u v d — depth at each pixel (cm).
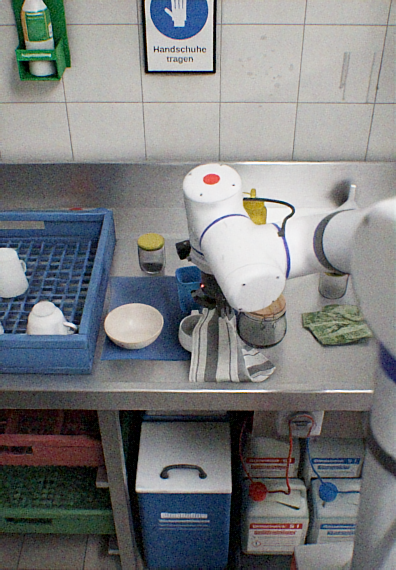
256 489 188.5
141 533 188.3
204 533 185.5
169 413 187.8
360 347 147.2
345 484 187.7
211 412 187.3
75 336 135.4
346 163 180.2
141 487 172.0
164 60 164.2
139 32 161.3
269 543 194.1
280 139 179.0
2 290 157.6
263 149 181.0
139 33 161.4
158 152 181.9
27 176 183.6
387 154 181.5
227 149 181.1
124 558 185.2
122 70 167.4
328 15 158.2
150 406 138.1
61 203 189.0
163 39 160.9
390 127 176.4
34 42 153.6
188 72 166.1
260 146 180.4
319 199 187.3
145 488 171.8
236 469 223.0
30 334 136.0
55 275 166.8
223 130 177.6
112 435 150.5
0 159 183.6
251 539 192.8
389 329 54.7
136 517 213.1
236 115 174.8
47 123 176.7
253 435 162.5
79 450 162.2
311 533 193.3
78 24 160.2
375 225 53.2
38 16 150.1
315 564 119.3
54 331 144.8
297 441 206.4
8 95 171.8
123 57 165.3
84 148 181.3
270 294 106.3
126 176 183.3
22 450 167.9
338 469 208.6
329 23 159.4
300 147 180.5
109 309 157.3
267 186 184.9
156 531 185.1
